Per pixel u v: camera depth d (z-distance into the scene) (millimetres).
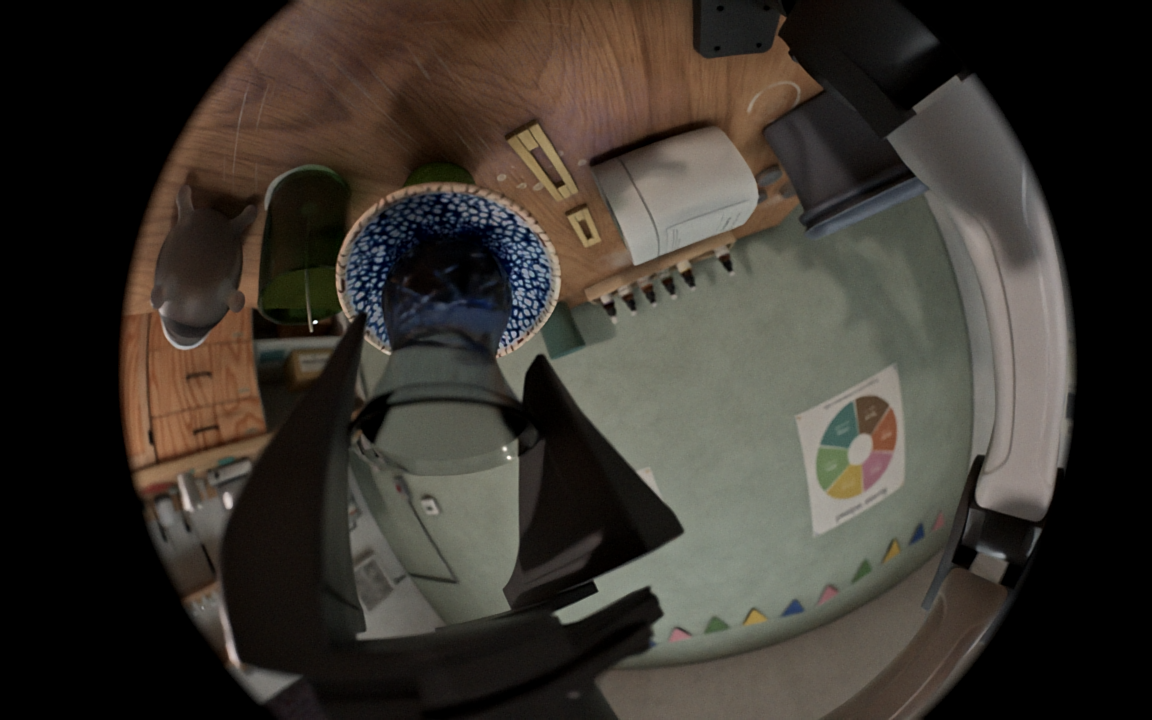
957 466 504
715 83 150
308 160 82
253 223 80
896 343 603
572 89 138
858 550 672
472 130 144
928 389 566
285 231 80
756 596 792
